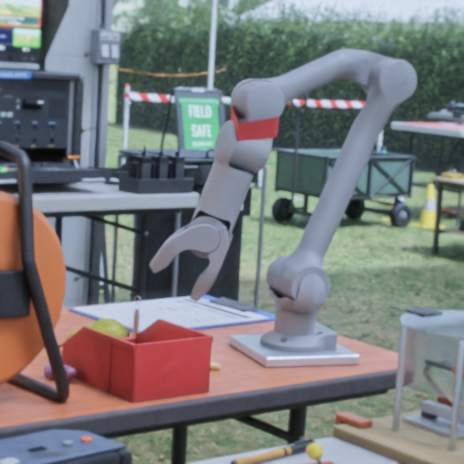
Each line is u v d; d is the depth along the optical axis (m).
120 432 1.704
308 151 9.637
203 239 1.983
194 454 3.946
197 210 2.000
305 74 1.996
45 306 1.656
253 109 1.954
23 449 1.268
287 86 1.986
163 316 2.293
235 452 3.991
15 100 4.216
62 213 4.075
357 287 6.952
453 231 8.309
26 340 1.682
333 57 2.013
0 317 1.632
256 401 1.843
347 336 5.766
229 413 1.815
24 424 1.615
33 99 4.257
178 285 4.874
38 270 1.676
